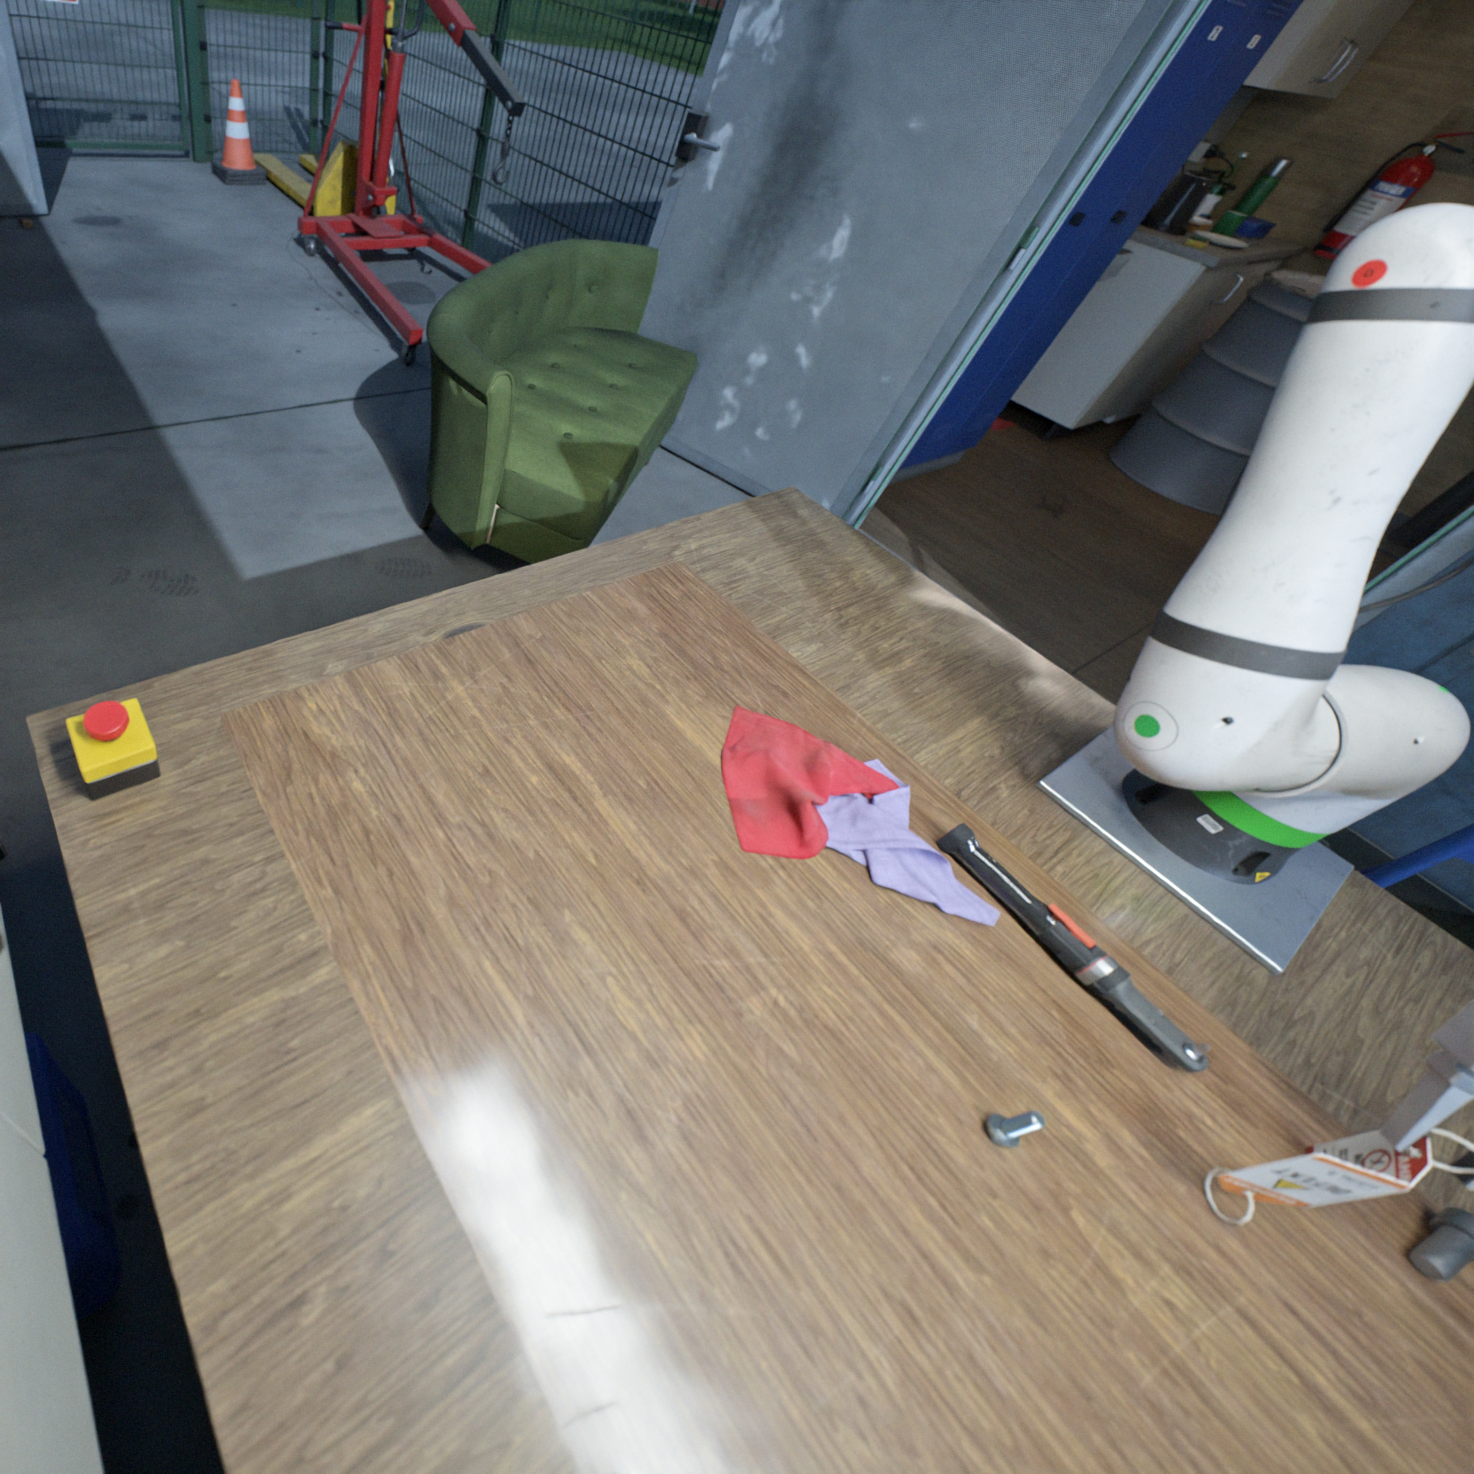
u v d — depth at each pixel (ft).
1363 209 10.529
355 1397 1.511
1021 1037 2.234
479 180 13.300
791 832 2.634
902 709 3.208
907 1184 1.915
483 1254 1.700
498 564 7.782
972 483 10.590
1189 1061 2.164
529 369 7.743
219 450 8.617
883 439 8.095
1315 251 11.022
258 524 7.723
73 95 19.912
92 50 24.705
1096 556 9.568
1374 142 10.629
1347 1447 1.657
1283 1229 1.955
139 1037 1.924
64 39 25.424
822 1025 2.181
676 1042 2.092
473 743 2.760
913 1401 1.617
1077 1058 2.211
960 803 2.866
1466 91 9.906
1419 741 2.267
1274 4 7.035
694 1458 1.511
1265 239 11.349
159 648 6.319
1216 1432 1.646
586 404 7.401
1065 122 6.135
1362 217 10.548
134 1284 3.471
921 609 3.758
